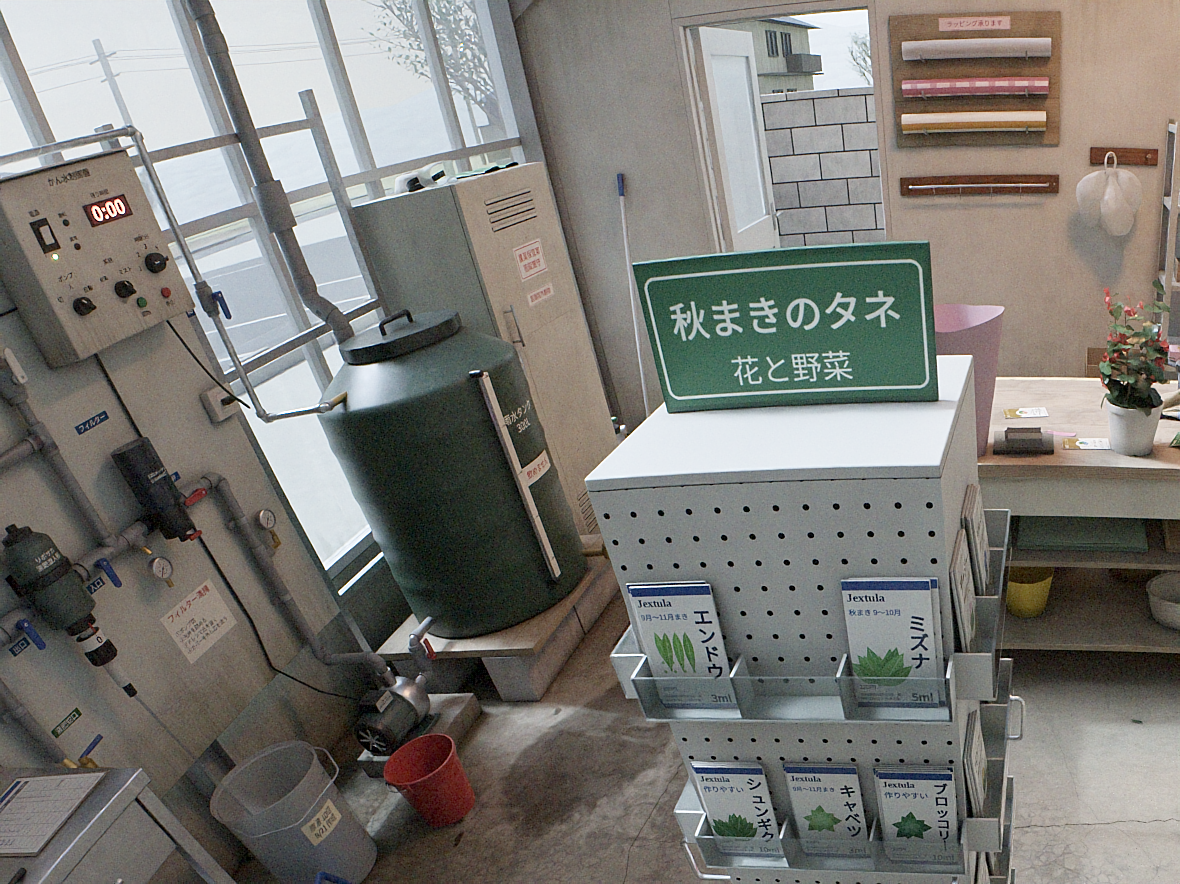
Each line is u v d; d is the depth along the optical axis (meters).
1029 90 2.979
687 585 0.681
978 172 3.291
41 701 1.395
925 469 0.611
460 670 2.701
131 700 1.631
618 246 3.506
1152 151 3.182
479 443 2.190
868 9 2.808
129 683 1.563
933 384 0.696
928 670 0.732
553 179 3.254
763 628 0.721
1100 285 3.638
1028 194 3.354
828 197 5.737
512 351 2.254
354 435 2.007
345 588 2.373
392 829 2.226
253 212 1.871
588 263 3.558
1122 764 2.385
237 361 1.790
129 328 1.398
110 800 1.186
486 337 2.218
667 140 3.169
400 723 2.297
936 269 3.611
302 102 1.846
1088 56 2.926
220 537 1.855
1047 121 3.113
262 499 1.981
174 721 1.761
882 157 3.249
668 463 0.629
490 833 2.213
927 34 2.869
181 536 1.663
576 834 2.209
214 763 1.974
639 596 0.688
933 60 2.944
